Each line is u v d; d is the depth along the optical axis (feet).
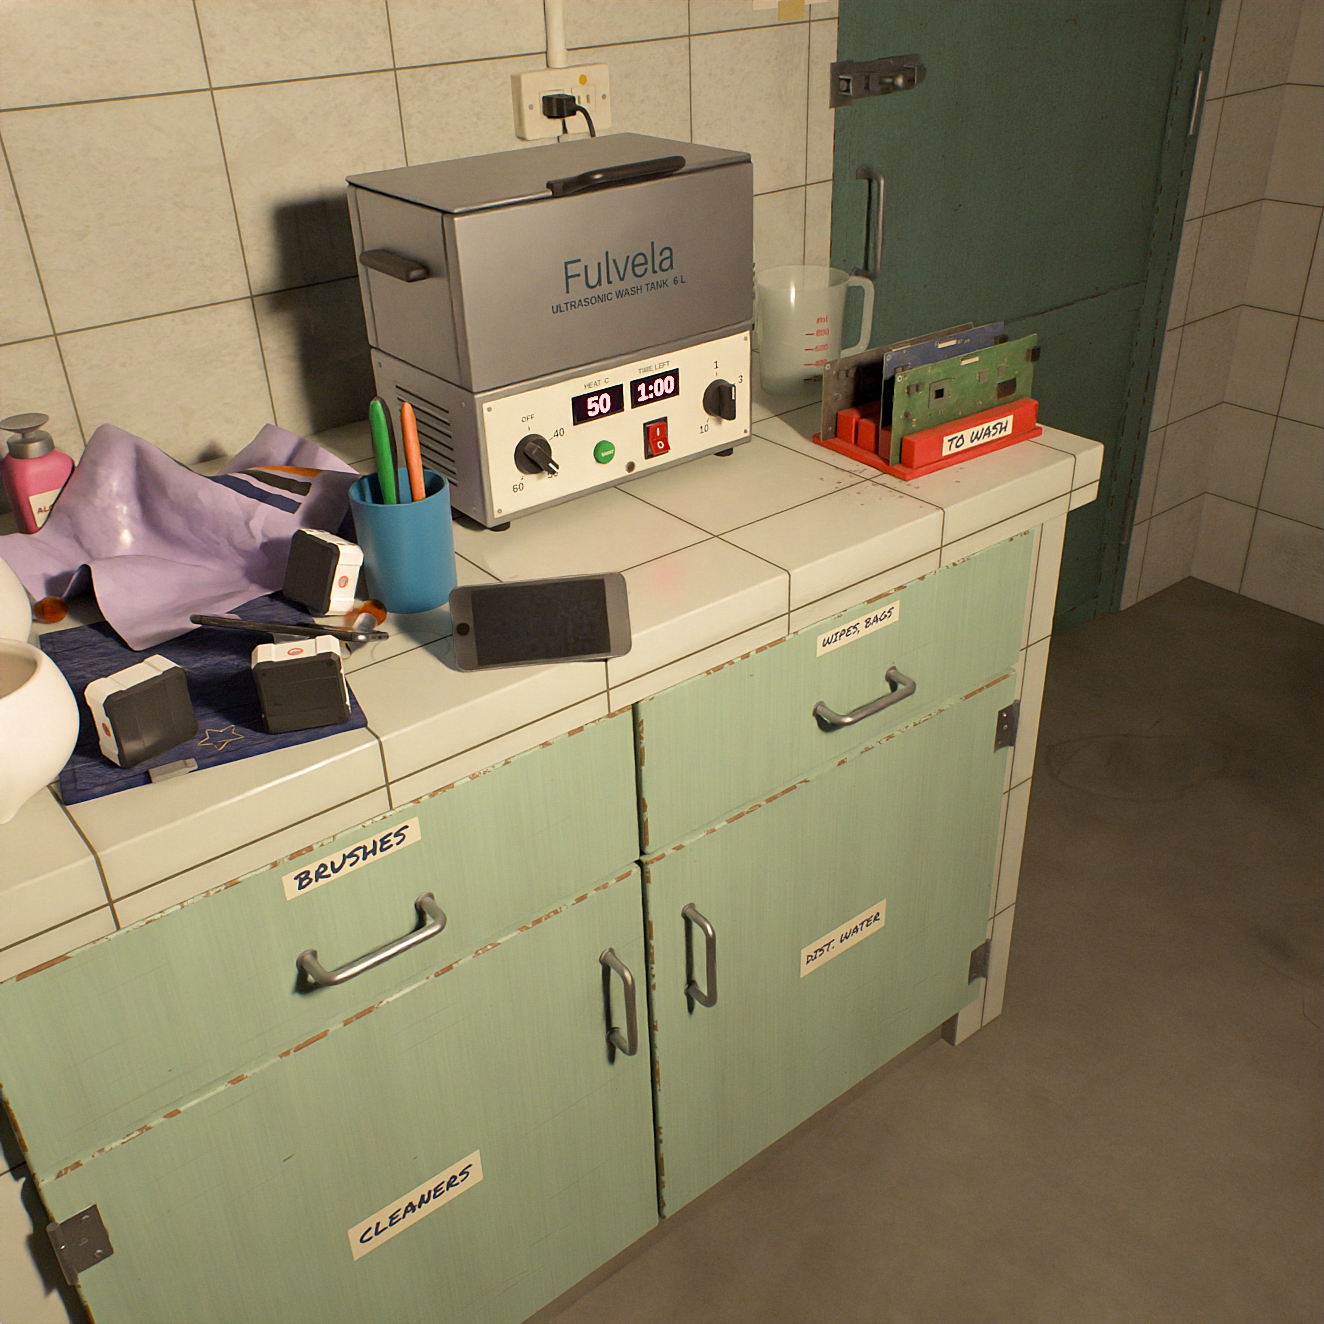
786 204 5.920
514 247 3.701
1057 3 6.599
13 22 3.859
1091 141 7.168
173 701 3.020
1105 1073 5.691
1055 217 7.225
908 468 4.342
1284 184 8.192
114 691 2.920
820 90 5.794
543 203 3.708
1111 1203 5.142
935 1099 5.596
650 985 4.193
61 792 2.939
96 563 3.614
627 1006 3.943
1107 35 6.920
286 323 4.693
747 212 4.171
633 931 4.013
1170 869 6.830
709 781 3.966
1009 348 4.467
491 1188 4.058
